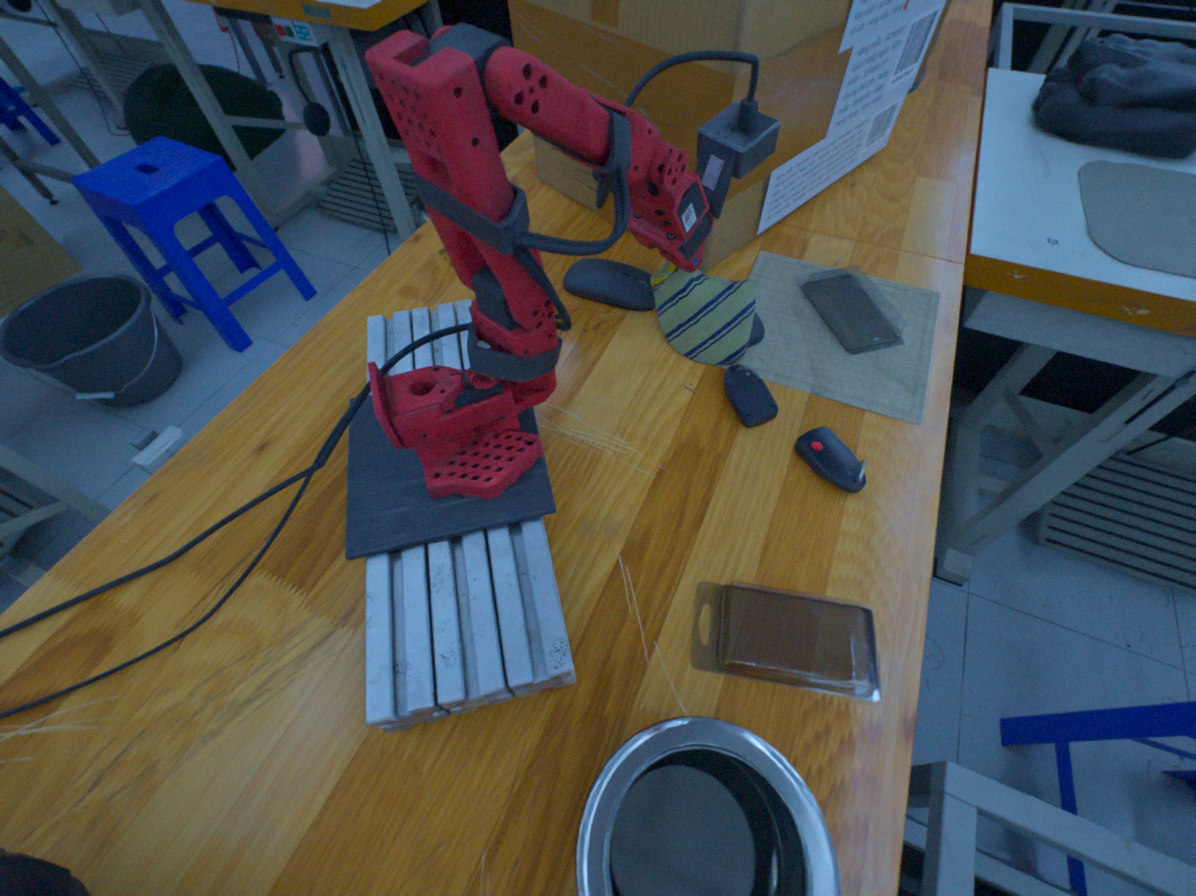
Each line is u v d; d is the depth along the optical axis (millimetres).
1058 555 1202
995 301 660
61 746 341
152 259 1899
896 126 782
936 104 819
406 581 356
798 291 576
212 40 3087
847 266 600
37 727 347
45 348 1430
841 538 412
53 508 1078
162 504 441
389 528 372
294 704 352
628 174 319
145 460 978
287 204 1994
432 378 356
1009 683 1053
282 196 2119
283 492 445
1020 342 1253
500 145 1940
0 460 958
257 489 448
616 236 271
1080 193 674
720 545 411
